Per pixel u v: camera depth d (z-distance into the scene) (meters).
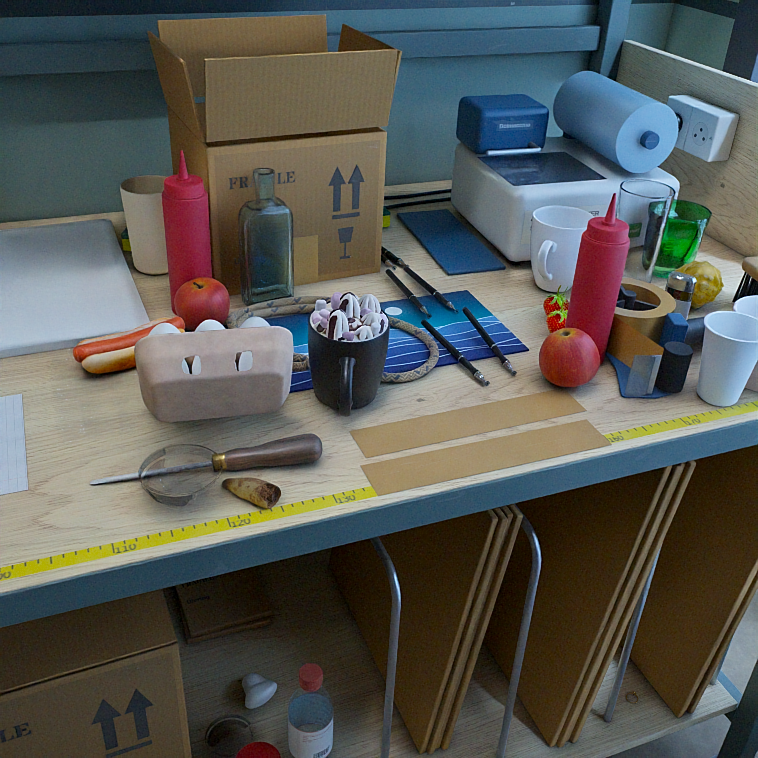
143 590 0.741
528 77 1.532
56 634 1.108
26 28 1.203
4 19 1.187
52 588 0.703
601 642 1.261
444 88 1.483
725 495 1.313
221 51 1.183
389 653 1.112
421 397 0.956
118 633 1.113
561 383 0.966
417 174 1.549
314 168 1.101
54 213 1.346
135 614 1.141
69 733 1.115
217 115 1.007
